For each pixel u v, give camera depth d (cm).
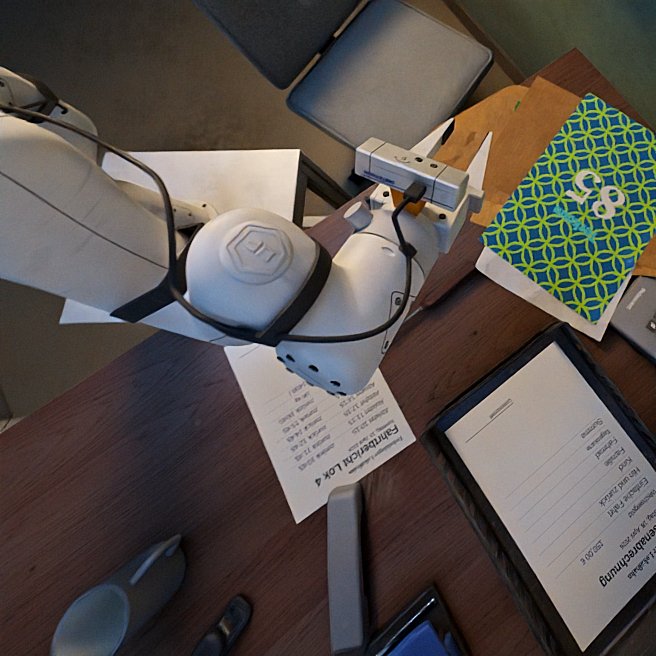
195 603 61.1
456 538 61.9
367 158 32.5
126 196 31.4
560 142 78.0
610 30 100.4
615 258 71.8
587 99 80.4
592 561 55.0
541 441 58.9
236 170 83.6
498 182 76.4
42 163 25.2
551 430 59.2
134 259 31.2
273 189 82.3
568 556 55.2
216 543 62.8
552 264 72.2
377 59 117.8
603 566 54.8
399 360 68.9
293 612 60.3
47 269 27.1
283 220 28.1
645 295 68.1
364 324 28.5
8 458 67.0
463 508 51.9
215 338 30.9
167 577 59.1
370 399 67.3
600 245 72.6
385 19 121.6
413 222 34.2
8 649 60.9
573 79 82.2
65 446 67.1
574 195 75.1
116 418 67.8
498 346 69.0
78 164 27.5
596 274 71.4
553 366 61.5
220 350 70.1
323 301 27.3
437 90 113.9
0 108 28.8
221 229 25.2
